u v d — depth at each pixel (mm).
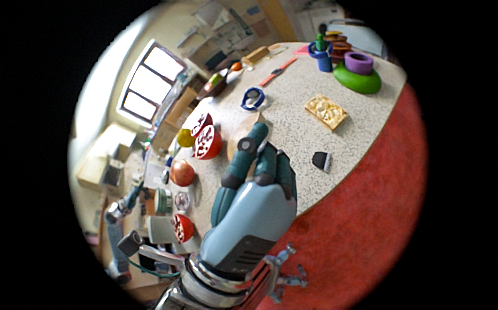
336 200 584
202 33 827
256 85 310
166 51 878
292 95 217
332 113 139
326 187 131
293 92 218
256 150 82
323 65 159
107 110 706
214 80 397
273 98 247
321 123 162
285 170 81
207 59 1354
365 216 384
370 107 98
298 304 281
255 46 1415
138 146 1685
